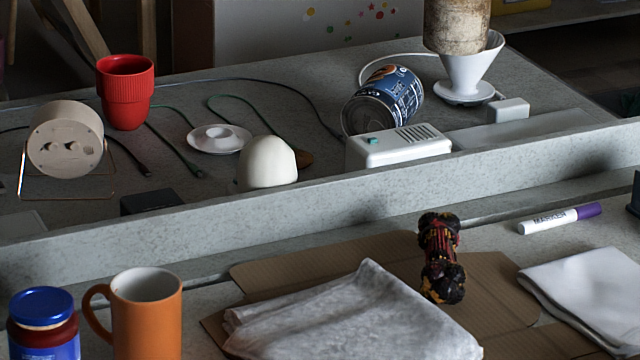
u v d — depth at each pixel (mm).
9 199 1995
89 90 2331
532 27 4382
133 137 2179
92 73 4305
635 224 1976
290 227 1910
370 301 1727
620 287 1805
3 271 1751
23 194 2009
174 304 1604
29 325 1477
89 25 3757
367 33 4088
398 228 1949
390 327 1666
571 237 1939
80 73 4303
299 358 1606
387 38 4124
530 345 1699
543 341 1708
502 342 1704
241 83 2370
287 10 3945
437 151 1989
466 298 1789
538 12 4482
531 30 4711
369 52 2504
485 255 1885
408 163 1964
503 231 1949
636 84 4329
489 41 2325
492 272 1846
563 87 2390
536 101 2336
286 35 3976
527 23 4395
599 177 2100
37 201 1992
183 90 2340
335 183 1913
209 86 2356
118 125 2182
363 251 1886
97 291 1630
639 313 1753
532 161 2046
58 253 1774
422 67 2450
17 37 4547
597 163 2102
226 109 2278
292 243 1906
